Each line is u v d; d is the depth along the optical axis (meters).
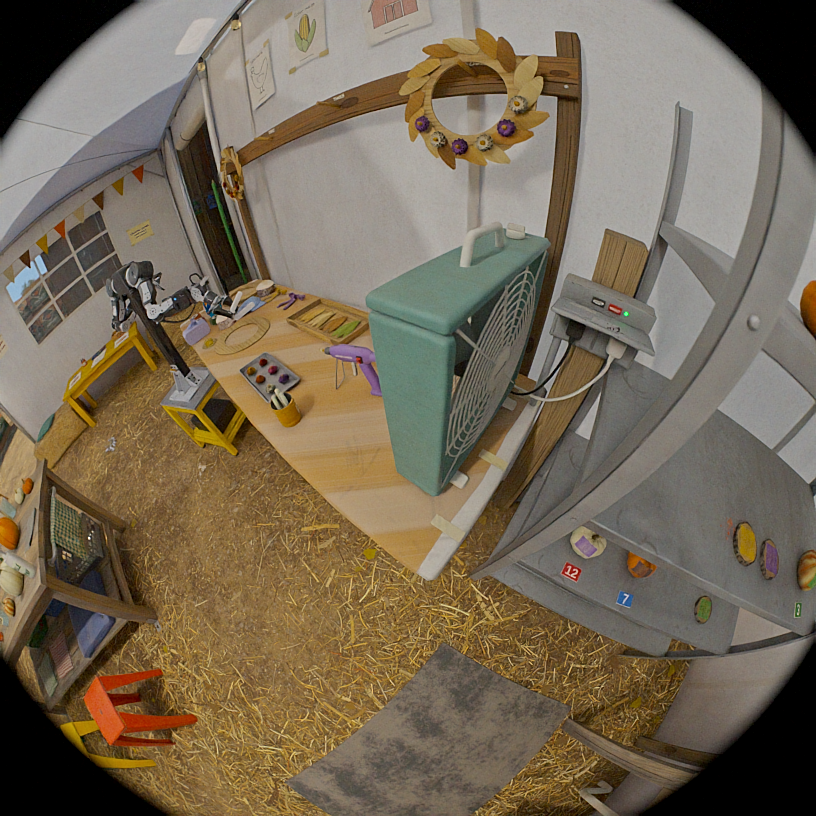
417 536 0.482
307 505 1.268
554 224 0.445
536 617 0.828
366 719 0.578
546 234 0.471
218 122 0.798
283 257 1.281
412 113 0.377
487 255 0.333
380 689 0.679
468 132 0.433
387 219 0.767
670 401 0.147
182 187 1.534
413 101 0.352
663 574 0.403
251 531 1.169
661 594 0.370
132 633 0.639
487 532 1.125
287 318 1.033
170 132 1.078
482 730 0.505
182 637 0.725
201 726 0.393
